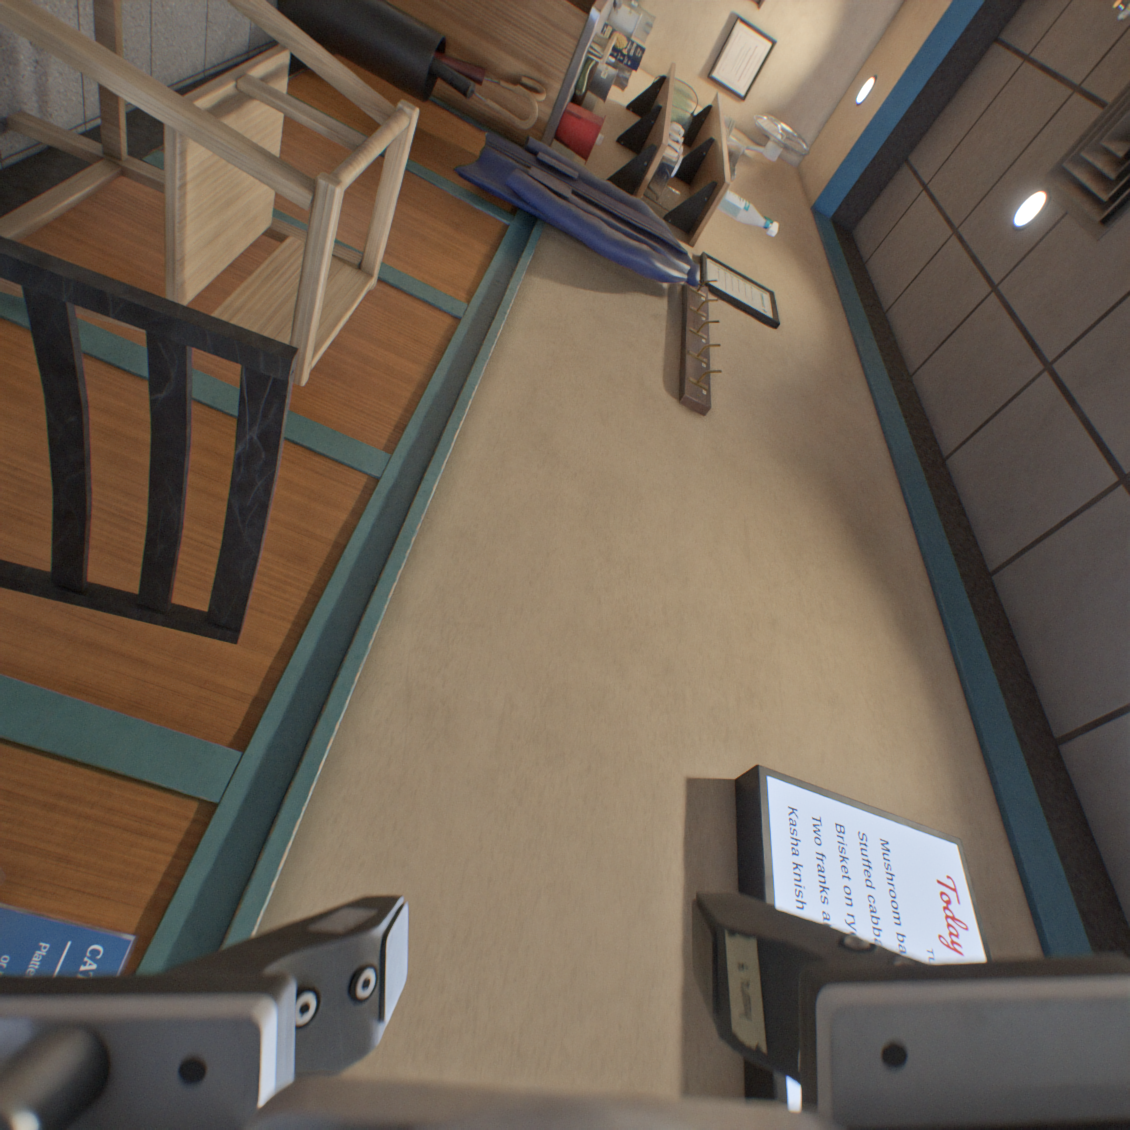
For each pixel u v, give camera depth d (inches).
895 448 96.02
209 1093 2.78
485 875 37.46
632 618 54.24
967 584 81.82
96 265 50.78
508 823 39.82
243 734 35.82
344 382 55.11
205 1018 2.80
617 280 90.28
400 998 32.26
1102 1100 2.92
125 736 33.01
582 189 89.42
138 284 51.53
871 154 152.09
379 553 46.20
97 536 38.60
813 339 109.73
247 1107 2.78
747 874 43.45
